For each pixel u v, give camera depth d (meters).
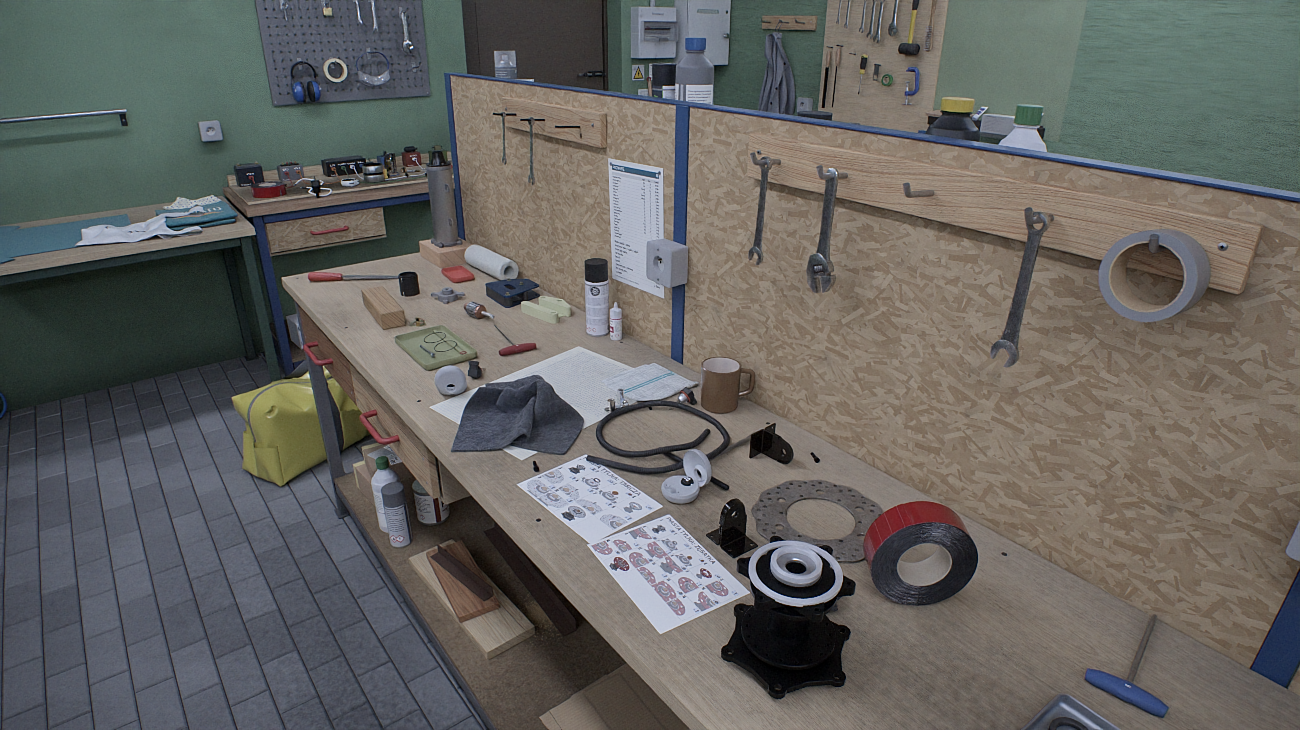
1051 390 1.026
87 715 1.804
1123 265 0.872
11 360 3.178
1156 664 0.902
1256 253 0.793
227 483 2.758
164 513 2.580
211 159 3.414
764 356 1.486
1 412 3.166
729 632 0.955
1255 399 0.828
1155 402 0.918
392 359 1.711
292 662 1.987
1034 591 1.025
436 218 2.347
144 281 3.409
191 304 3.570
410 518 2.327
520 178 2.119
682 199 1.560
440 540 2.231
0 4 2.760
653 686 0.904
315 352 2.202
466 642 1.862
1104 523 1.010
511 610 1.930
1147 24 2.992
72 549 2.390
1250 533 0.864
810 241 1.314
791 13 4.442
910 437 1.246
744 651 0.895
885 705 0.851
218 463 2.884
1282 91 2.690
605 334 1.851
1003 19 3.460
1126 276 0.910
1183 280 0.842
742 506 1.104
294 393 2.780
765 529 1.149
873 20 3.956
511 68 2.222
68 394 3.362
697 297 1.610
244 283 3.691
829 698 0.860
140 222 3.028
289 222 3.195
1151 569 0.972
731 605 1.000
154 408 3.285
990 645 0.934
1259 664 0.885
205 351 3.682
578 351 1.761
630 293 1.815
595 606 0.996
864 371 1.290
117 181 3.210
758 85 4.802
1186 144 2.994
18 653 1.974
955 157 1.054
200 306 3.598
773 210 1.366
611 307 1.902
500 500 1.214
